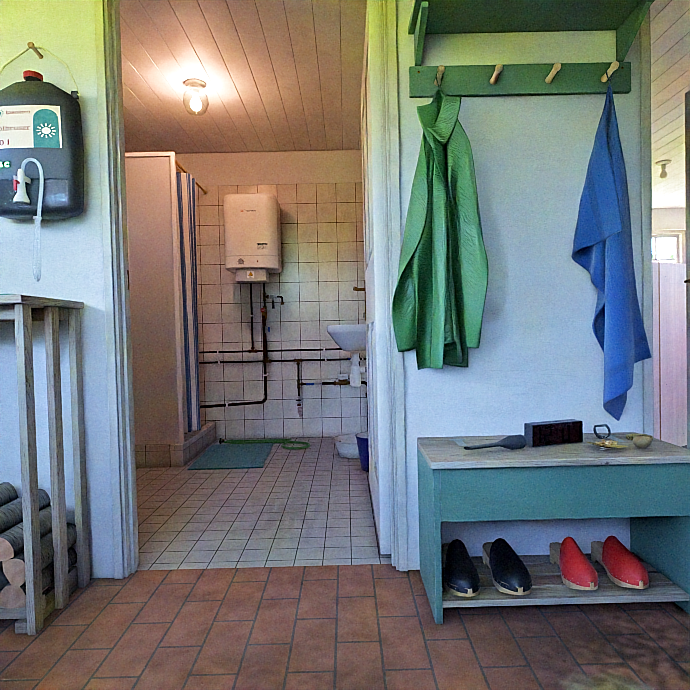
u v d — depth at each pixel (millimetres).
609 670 1209
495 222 1717
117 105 1729
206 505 2462
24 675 1241
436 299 1606
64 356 1720
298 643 1344
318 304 4008
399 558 1733
